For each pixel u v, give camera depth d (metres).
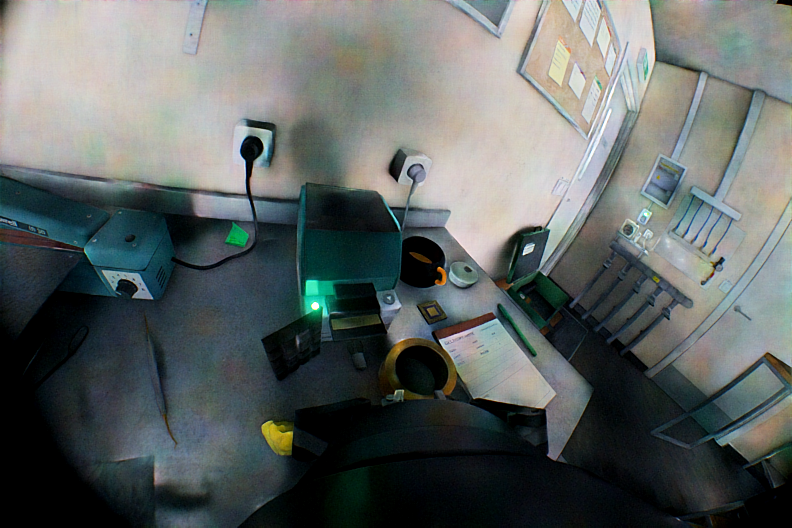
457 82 0.483
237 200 0.326
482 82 0.517
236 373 0.137
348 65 0.351
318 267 0.214
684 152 1.178
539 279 1.213
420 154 0.505
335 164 0.432
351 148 0.434
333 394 0.174
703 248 0.966
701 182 1.044
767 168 0.586
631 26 0.812
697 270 0.971
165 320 0.127
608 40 0.713
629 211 1.574
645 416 0.675
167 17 0.142
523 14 0.467
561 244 1.995
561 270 2.051
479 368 0.267
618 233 1.494
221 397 0.106
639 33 0.911
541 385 0.250
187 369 0.106
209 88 0.234
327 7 0.278
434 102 0.480
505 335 0.345
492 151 0.658
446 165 0.590
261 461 0.076
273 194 0.384
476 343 0.314
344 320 0.220
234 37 0.222
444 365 0.232
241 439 0.084
